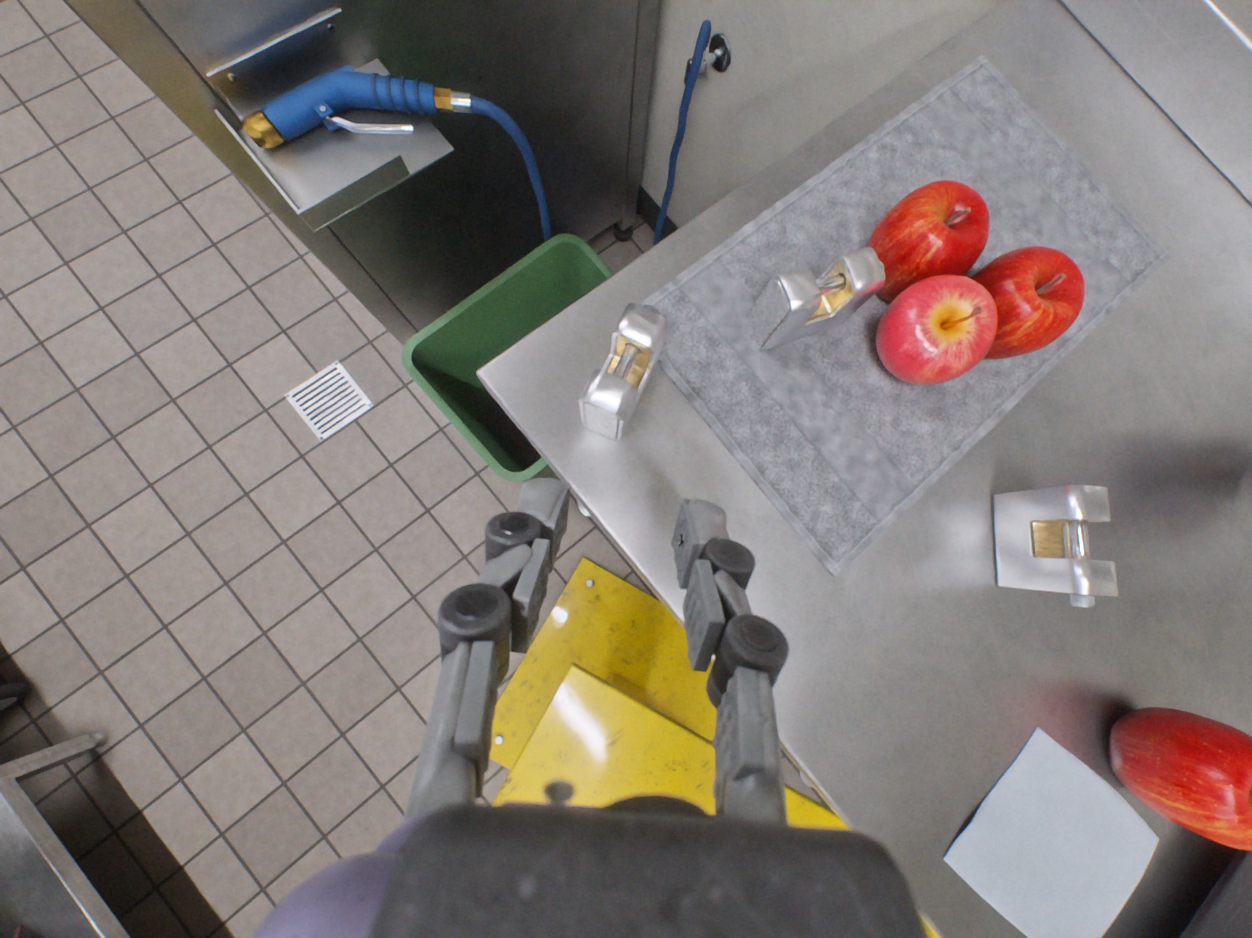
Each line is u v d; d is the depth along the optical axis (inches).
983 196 15.09
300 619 42.88
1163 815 11.64
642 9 29.73
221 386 45.21
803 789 45.65
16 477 42.02
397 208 29.52
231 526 43.42
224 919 38.80
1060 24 16.88
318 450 45.33
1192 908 12.47
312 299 47.50
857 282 11.15
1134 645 13.45
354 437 45.90
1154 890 12.43
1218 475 14.68
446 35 23.41
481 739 2.48
